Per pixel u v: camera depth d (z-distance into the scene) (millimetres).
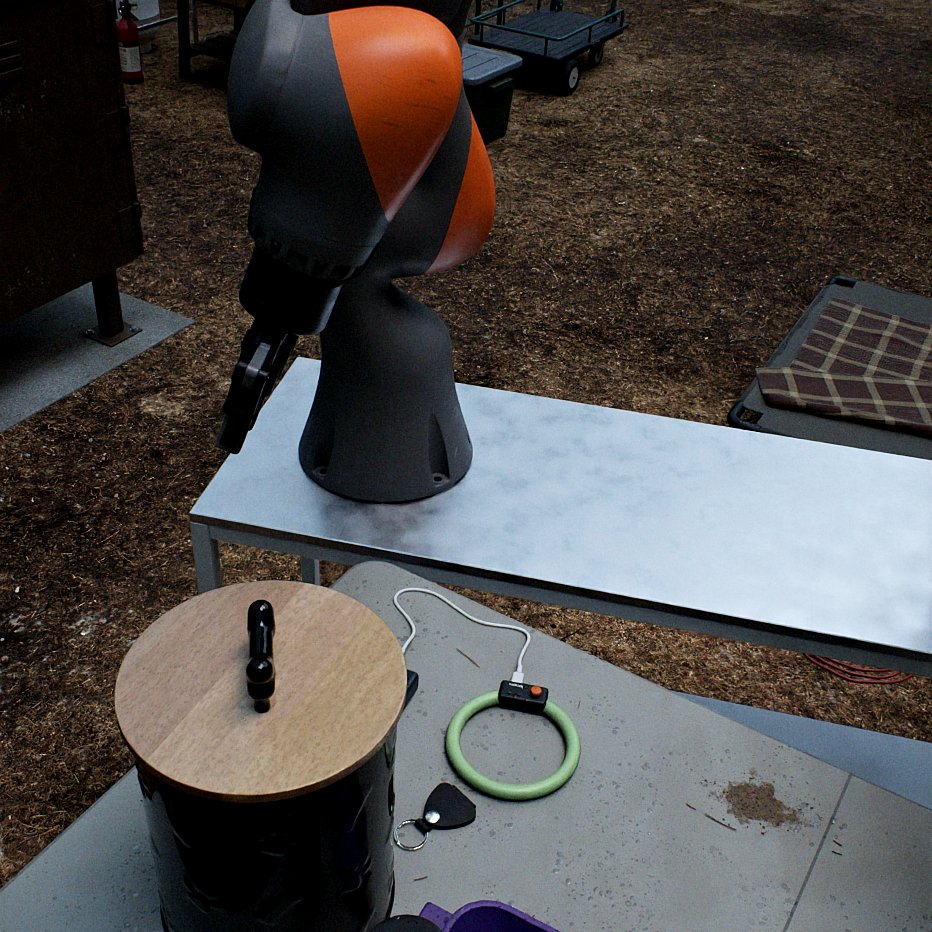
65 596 2397
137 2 5229
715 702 1895
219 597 943
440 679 1250
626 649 2345
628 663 2313
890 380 2880
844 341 3043
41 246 2860
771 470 1601
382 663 891
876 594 1399
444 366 1475
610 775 1154
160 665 878
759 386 2830
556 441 1635
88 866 1043
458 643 1296
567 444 1631
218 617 924
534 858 1071
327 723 839
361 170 823
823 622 1354
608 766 1163
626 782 1148
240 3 4647
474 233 1372
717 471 1594
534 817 1109
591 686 1251
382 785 887
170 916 946
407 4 922
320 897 888
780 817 1121
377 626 924
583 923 1019
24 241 2810
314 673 879
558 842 1087
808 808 1132
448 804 1107
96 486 2704
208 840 834
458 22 1179
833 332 3073
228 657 888
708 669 2310
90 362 3144
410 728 1192
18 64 2622
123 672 871
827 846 1097
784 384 2825
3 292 2808
